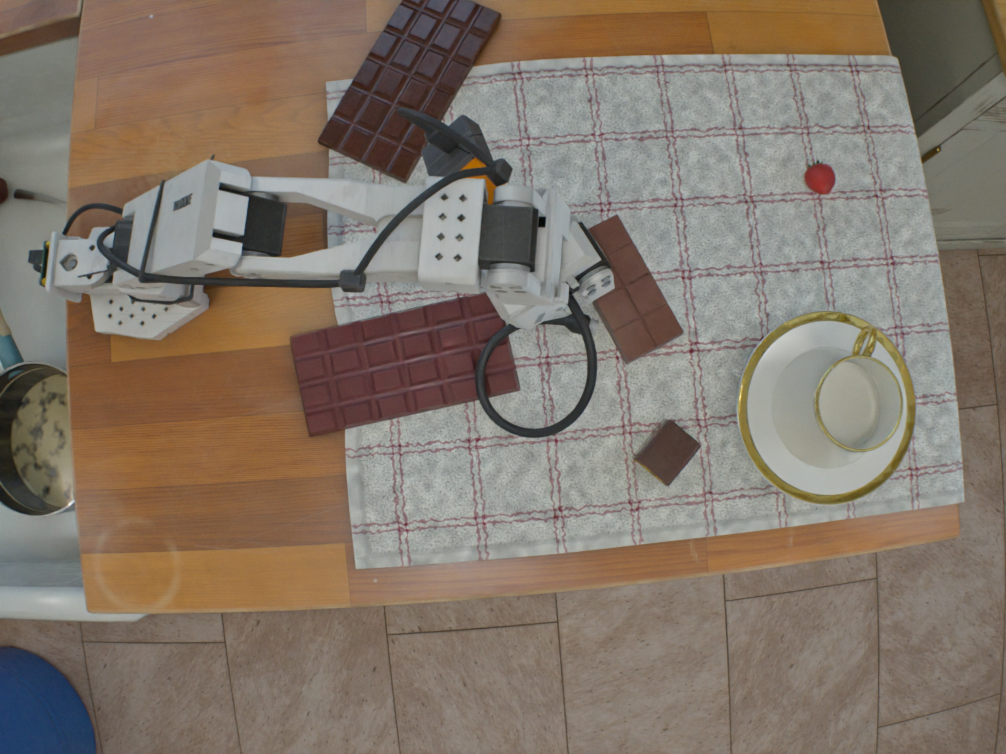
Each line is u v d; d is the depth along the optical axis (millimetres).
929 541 620
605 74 649
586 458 623
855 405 600
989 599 1480
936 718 1461
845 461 594
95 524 627
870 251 635
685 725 1470
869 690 1470
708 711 1471
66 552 879
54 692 1398
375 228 640
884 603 1484
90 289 584
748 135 644
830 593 1487
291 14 660
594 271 502
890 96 644
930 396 624
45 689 1381
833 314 605
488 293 508
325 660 1486
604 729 1471
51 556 875
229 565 623
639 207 639
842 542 620
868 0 659
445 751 1470
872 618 1482
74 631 1492
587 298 571
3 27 665
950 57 783
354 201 439
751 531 618
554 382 629
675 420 625
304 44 658
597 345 630
